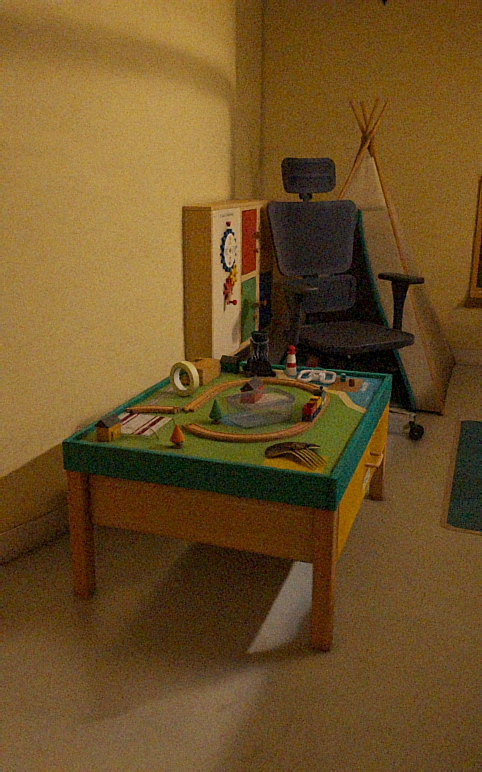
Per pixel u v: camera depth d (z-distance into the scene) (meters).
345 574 2.205
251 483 1.792
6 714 1.643
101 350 2.468
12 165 2.059
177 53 2.660
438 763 1.505
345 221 3.536
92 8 2.211
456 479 2.881
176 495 1.922
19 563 2.274
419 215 4.500
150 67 2.501
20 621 1.981
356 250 4.348
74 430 2.419
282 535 1.842
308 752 1.532
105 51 2.284
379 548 2.358
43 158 2.140
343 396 2.402
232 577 2.187
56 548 2.363
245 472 1.790
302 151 4.643
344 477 1.809
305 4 4.412
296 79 4.542
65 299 2.294
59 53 2.129
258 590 2.119
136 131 2.473
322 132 4.570
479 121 4.252
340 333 3.307
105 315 2.459
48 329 2.257
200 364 2.571
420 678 1.755
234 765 1.499
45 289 2.222
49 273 2.225
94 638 1.906
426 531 2.471
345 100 4.475
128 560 2.286
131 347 2.610
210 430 2.050
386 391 2.484
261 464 1.835
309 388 2.451
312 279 3.477
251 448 1.944
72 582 2.166
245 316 3.311
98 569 2.235
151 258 2.651
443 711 1.649
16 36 2.003
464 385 4.180
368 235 3.887
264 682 1.740
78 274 2.324
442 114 4.309
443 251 4.506
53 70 2.120
